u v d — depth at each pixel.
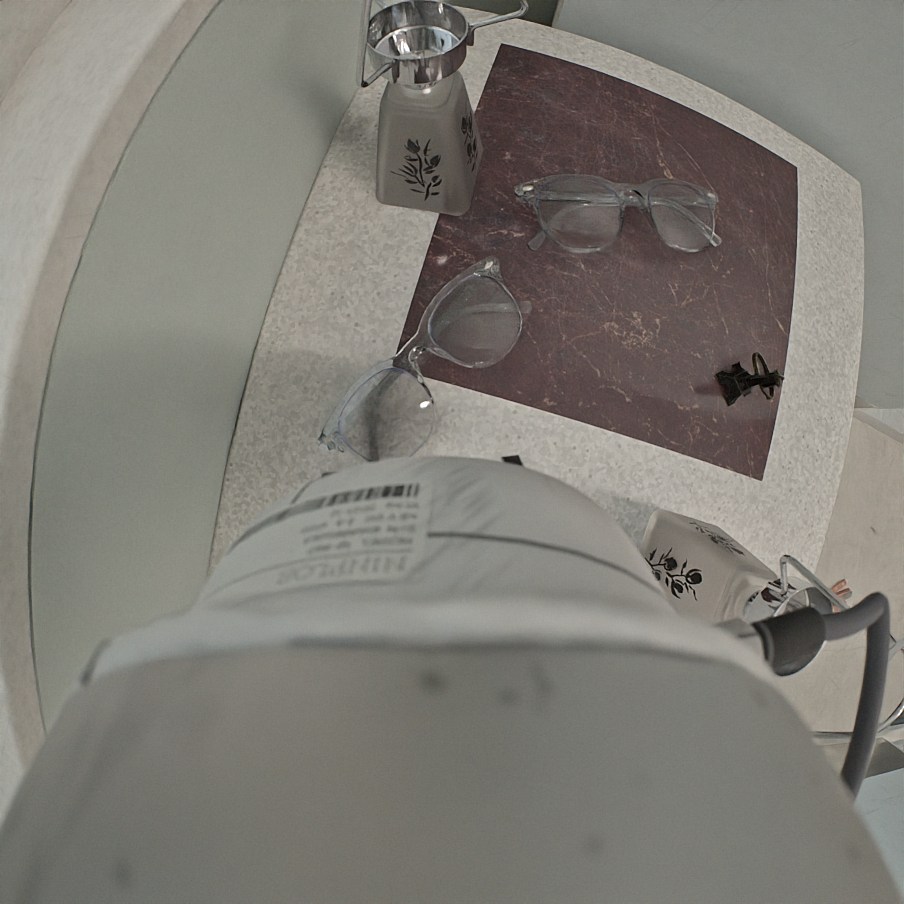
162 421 0.178
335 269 0.252
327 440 0.236
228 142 0.151
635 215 0.253
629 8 0.219
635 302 0.256
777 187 0.253
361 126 0.246
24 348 0.090
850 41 0.147
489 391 0.257
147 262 0.135
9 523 0.096
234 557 0.057
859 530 1.106
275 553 0.051
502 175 0.250
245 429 0.255
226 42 0.114
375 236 0.251
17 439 0.095
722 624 0.057
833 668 1.133
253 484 0.257
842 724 1.153
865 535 1.108
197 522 0.235
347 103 0.244
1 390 0.087
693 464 0.263
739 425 0.261
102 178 0.096
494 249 0.252
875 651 0.053
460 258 0.252
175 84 0.104
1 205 0.083
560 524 0.055
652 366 0.258
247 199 0.186
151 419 0.169
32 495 0.106
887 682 1.153
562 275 0.254
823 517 0.268
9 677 0.094
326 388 0.255
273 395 0.255
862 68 0.162
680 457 0.263
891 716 0.091
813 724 1.145
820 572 1.108
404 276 0.253
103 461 0.142
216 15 0.100
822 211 0.256
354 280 0.252
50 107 0.081
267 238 0.222
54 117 0.082
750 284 0.257
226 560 0.059
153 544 0.191
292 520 0.058
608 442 0.261
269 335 0.253
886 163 0.233
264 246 0.222
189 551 0.231
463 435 0.259
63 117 0.082
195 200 0.148
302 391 0.255
